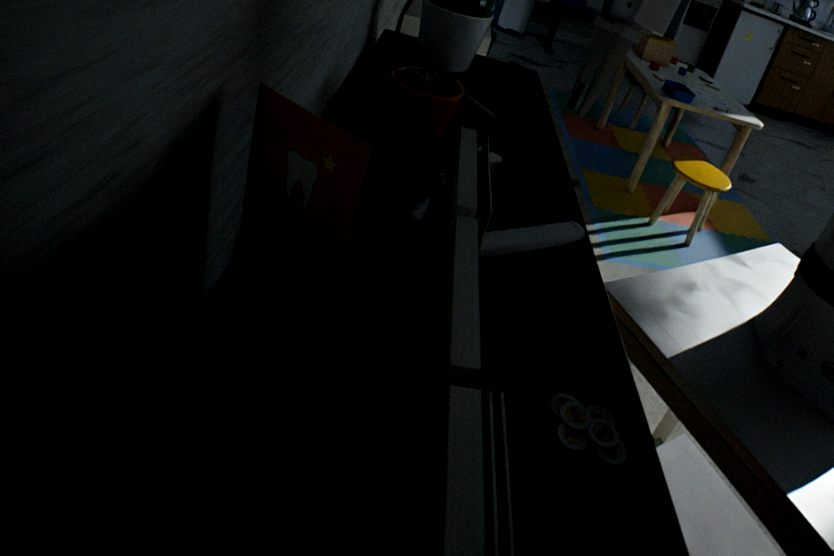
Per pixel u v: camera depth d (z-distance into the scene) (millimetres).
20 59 148
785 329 617
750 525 813
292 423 328
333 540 275
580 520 330
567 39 4890
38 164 167
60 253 192
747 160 3465
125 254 244
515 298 534
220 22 300
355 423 345
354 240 531
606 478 367
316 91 673
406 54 1103
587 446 388
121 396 277
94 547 246
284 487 291
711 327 655
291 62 503
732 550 765
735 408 529
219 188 372
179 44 253
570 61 4319
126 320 261
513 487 339
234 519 269
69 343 214
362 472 315
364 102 834
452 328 201
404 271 516
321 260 348
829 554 406
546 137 948
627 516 342
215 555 254
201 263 364
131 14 201
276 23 418
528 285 560
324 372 375
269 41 412
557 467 364
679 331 629
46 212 177
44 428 216
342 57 813
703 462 908
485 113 953
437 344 223
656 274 735
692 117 3982
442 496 141
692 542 759
